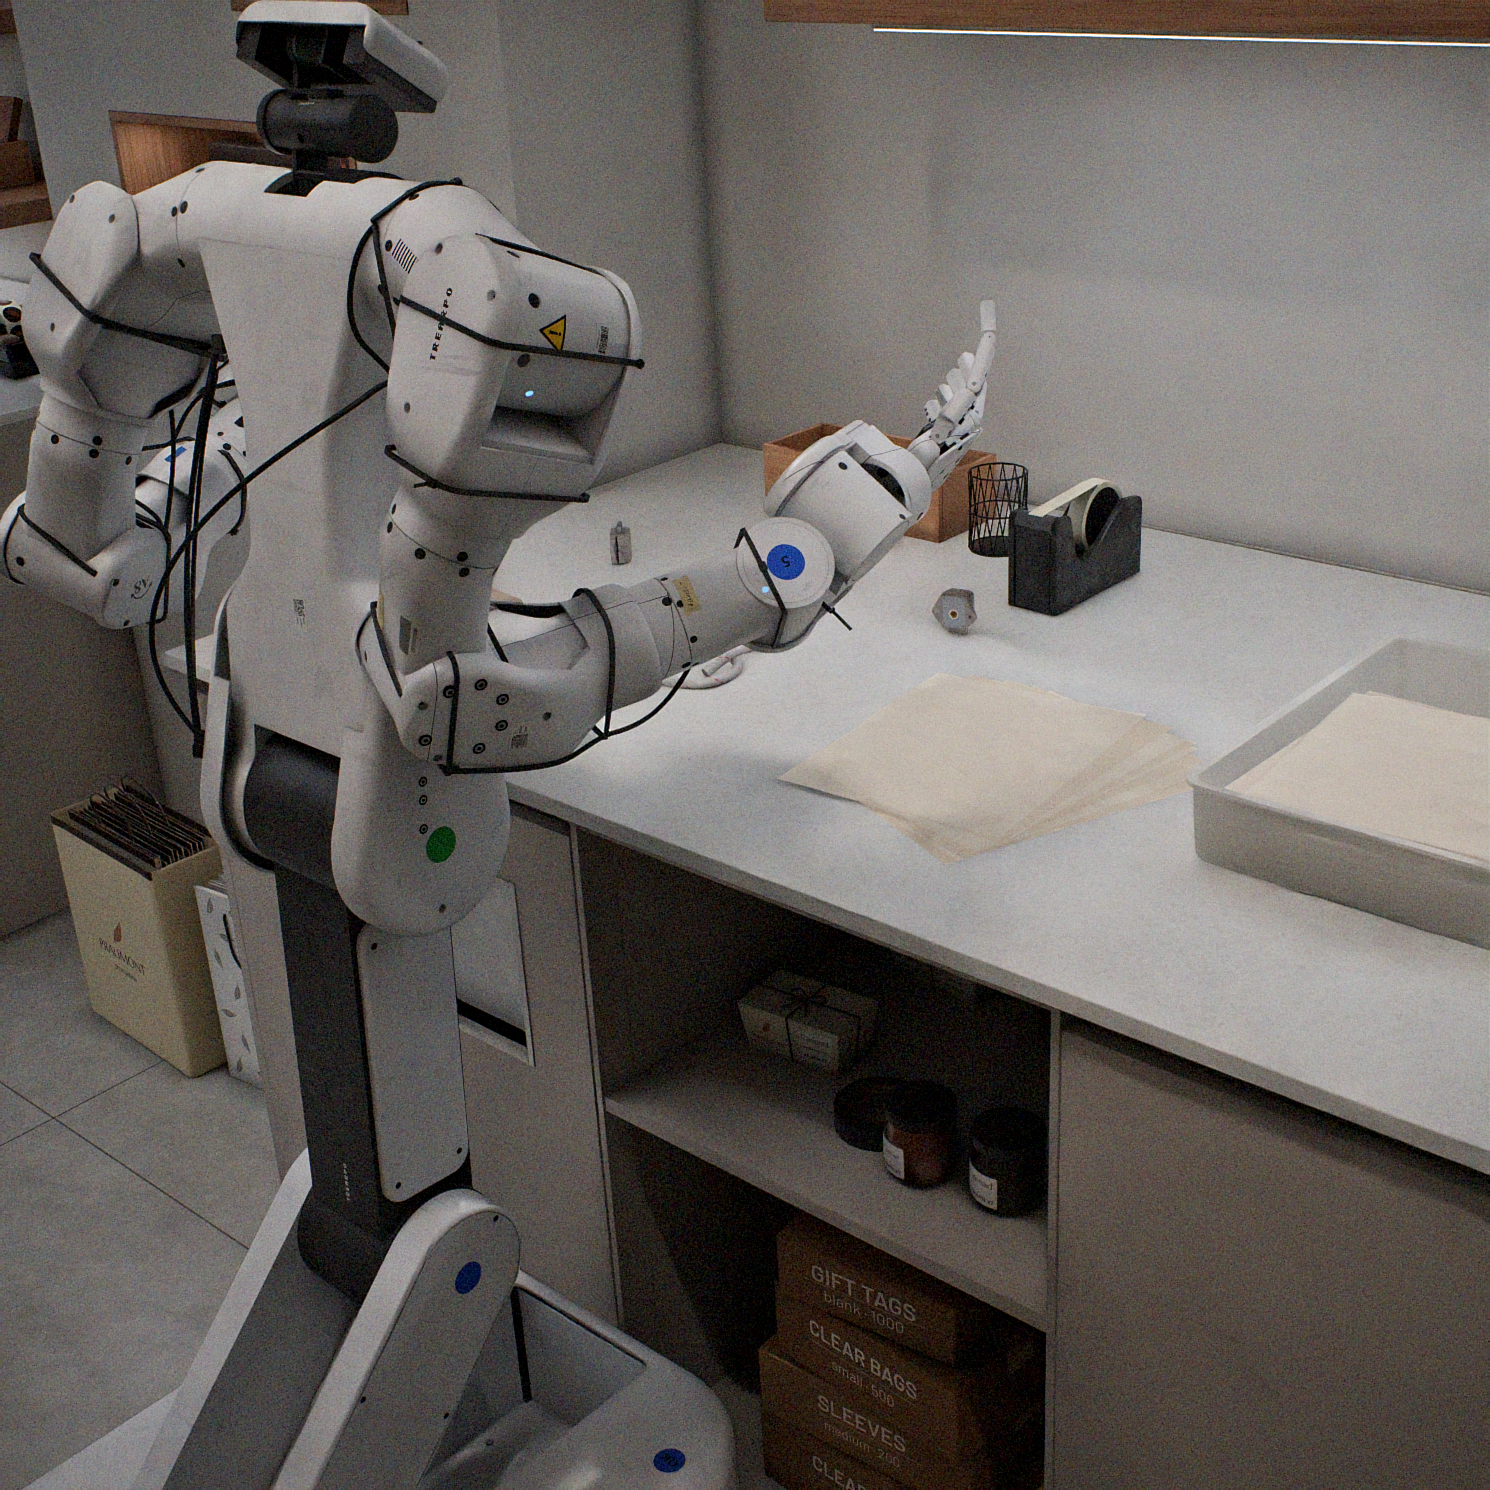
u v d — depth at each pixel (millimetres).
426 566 1358
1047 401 2550
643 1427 1879
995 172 2483
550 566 2490
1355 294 2224
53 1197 2875
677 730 2013
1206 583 2319
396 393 1323
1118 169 2367
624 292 1358
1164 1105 1526
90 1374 2533
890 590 2351
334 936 1608
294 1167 1796
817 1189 1882
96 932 3214
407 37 1423
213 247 1488
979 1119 1837
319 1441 1660
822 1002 2065
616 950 1998
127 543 1676
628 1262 2139
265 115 1459
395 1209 1709
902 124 2551
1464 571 2251
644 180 2718
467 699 1409
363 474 1480
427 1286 1691
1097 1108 1575
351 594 1488
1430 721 1786
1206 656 2120
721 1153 1941
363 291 1391
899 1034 2117
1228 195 2285
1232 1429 1598
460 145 2588
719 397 2936
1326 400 2292
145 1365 2543
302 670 1539
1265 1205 1493
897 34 2509
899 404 2714
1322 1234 1466
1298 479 2350
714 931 2112
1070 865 1713
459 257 1285
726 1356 2327
